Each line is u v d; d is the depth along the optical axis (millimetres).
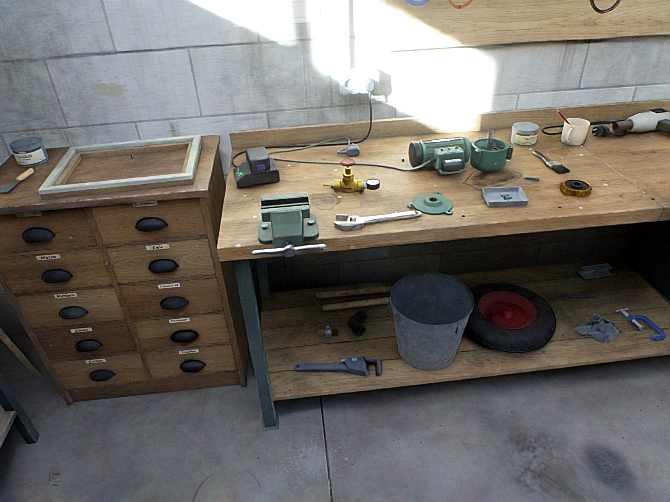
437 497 1645
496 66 1880
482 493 1650
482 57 1855
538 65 1895
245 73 1798
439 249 2352
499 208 1463
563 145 1817
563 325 2043
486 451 1776
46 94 1764
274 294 2283
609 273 2304
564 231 2372
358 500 1648
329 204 1522
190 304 1783
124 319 1794
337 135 1911
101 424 1935
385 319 2117
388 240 1395
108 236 1589
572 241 2411
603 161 1698
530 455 1756
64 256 1613
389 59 1826
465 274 2349
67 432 1910
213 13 1672
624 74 1953
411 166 1719
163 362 1934
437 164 1626
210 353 1933
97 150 1746
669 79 1985
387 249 2317
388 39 1759
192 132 1903
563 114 1961
